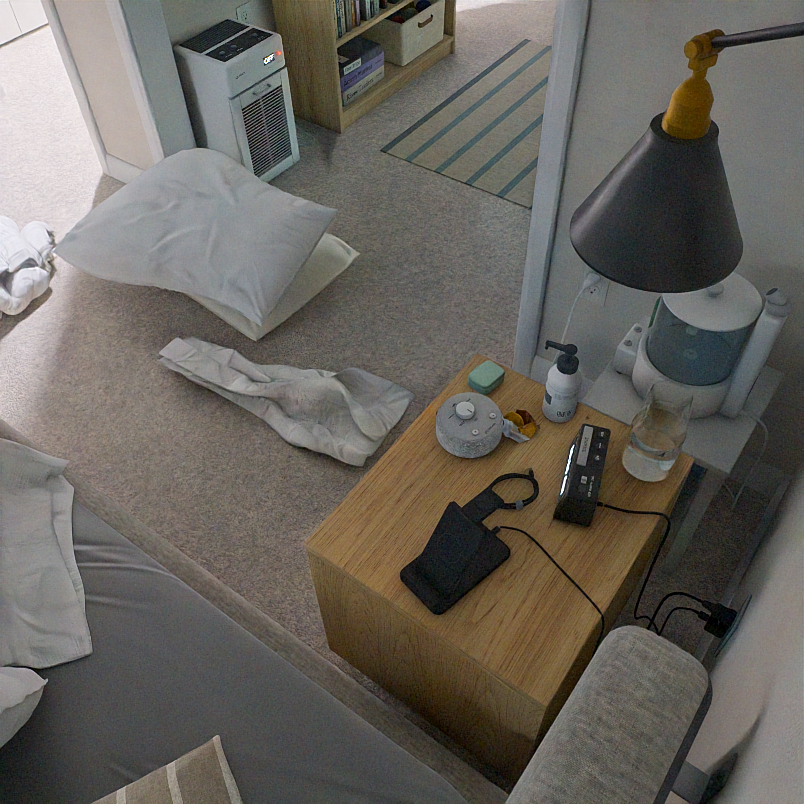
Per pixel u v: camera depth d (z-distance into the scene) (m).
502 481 1.270
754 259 1.495
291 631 1.670
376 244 2.516
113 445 2.011
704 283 0.763
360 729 1.096
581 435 1.236
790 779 0.429
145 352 2.227
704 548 1.771
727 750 0.680
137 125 2.515
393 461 1.302
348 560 1.184
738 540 1.782
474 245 2.499
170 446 2.004
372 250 2.497
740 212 1.451
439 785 1.045
